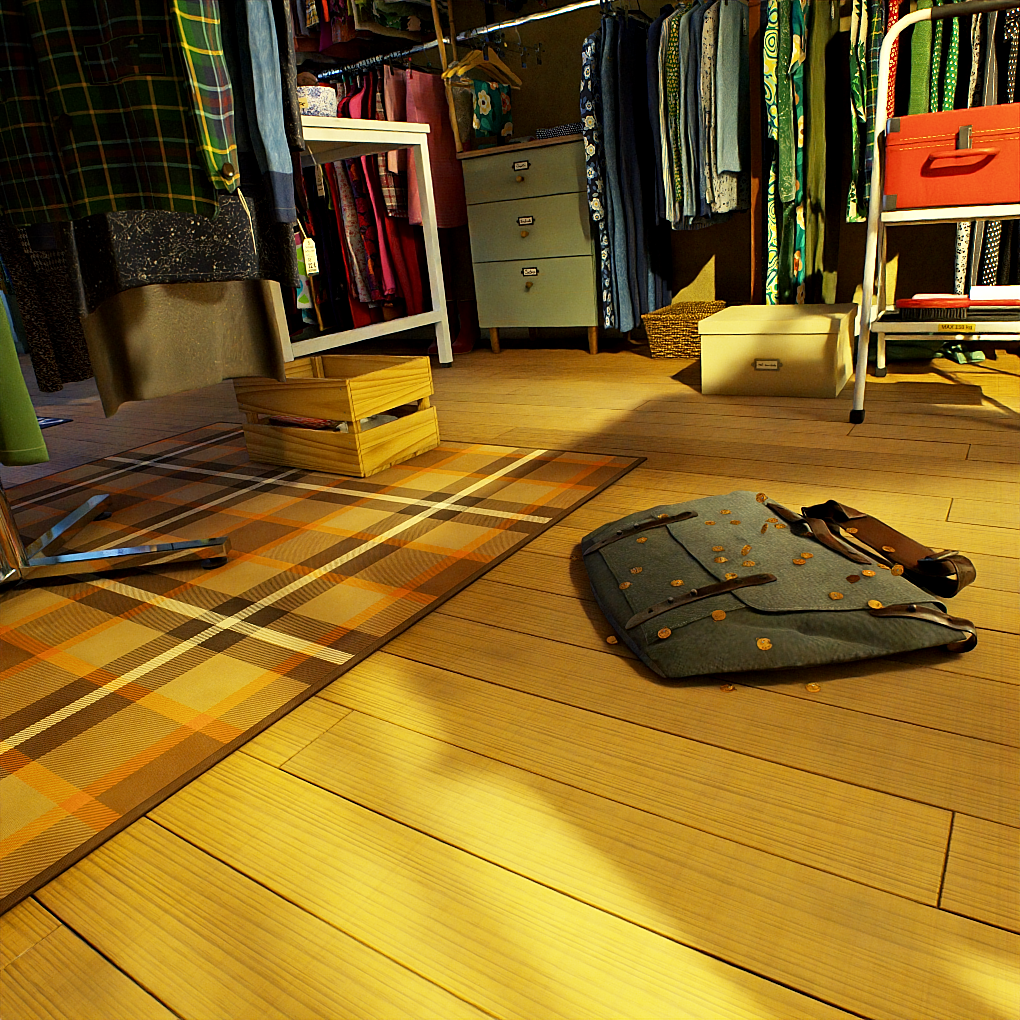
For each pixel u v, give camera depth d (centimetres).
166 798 74.8
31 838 70.3
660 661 87.0
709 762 73.2
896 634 84.3
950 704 77.5
